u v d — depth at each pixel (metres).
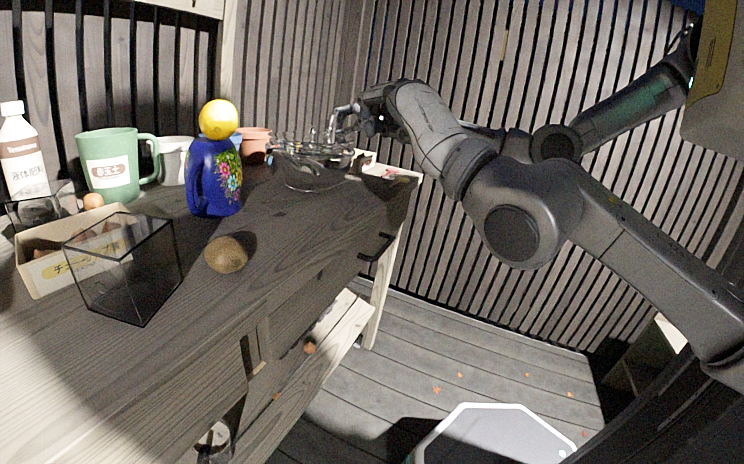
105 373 0.155
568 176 0.196
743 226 0.591
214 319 0.235
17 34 0.857
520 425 0.640
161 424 0.185
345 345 0.887
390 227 0.732
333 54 1.207
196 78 0.667
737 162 0.581
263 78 0.883
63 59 0.351
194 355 0.198
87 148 0.340
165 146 0.473
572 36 0.798
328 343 0.885
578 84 0.855
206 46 0.644
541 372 1.102
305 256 0.357
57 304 0.195
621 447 0.289
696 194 0.719
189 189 0.345
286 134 0.576
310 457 0.729
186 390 0.210
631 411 0.338
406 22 1.078
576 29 0.780
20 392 0.113
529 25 0.861
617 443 0.309
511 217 0.189
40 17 0.279
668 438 0.198
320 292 0.433
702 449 0.143
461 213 1.277
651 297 0.165
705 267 0.136
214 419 0.257
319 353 0.841
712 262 0.718
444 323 1.402
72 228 0.275
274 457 0.710
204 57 0.653
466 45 1.008
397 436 0.827
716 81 0.137
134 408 0.147
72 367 0.148
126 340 0.188
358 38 1.179
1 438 0.081
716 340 0.117
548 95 0.929
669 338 0.697
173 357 0.187
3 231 0.268
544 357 1.191
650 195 0.835
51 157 0.393
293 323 0.377
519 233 0.188
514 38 0.909
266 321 0.314
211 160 0.377
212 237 0.366
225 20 0.593
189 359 0.193
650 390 0.318
